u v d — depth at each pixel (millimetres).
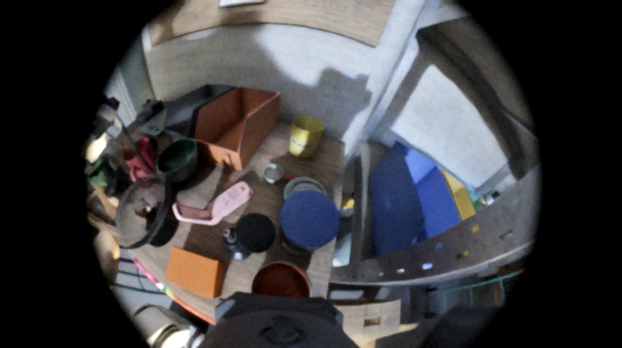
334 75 340
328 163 408
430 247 94
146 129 268
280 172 335
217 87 356
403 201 196
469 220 63
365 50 260
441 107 300
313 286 210
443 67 207
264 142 396
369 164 386
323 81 361
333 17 194
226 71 352
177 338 131
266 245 161
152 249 139
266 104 305
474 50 89
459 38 96
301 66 333
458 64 169
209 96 384
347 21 196
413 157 275
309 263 235
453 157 410
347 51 274
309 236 157
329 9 177
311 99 416
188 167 217
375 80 320
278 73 358
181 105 278
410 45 200
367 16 173
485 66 98
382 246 209
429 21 101
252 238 160
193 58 290
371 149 441
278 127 458
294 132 335
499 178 329
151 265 121
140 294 310
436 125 352
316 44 273
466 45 97
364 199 302
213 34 231
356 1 146
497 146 264
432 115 334
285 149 399
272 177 325
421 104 324
